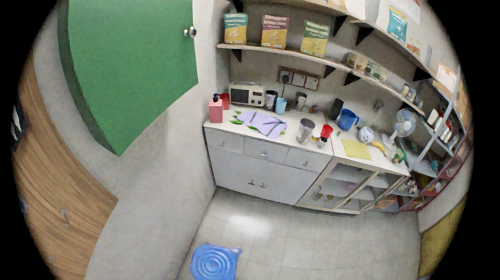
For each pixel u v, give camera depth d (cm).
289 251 101.1
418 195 67.7
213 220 122.8
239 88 94.6
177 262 79.9
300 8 60.6
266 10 68.4
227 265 63.0
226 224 120.7
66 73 10.0
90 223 20.4
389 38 35.5
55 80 8.5
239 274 86.7
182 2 23.7
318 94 99.1
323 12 55.1
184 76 38.2
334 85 89.3
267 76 103.3
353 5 42.9
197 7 45.7
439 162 47.9
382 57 56.9
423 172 51.6
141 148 44.3
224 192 145.1
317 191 94.4
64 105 13.3
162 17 21.2
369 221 108.6
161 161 57.2
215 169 120.0
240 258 97.8
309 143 78.7
